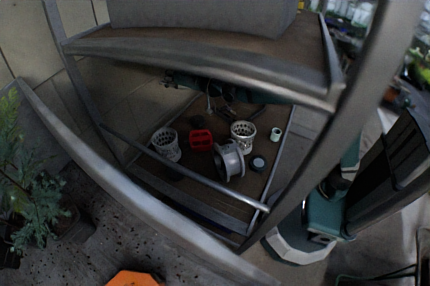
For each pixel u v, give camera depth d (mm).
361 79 99
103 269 278
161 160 394
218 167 637
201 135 776
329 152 157
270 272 945
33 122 312
